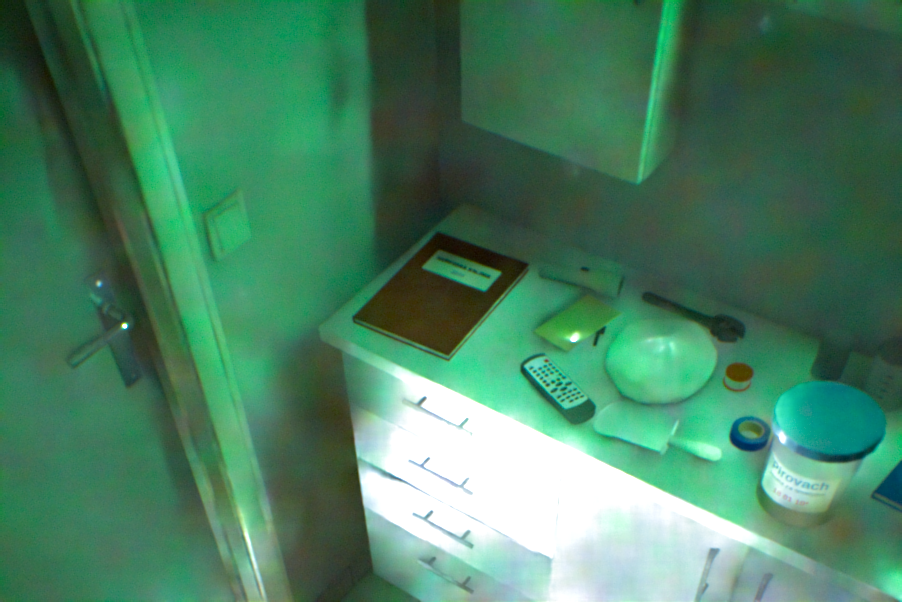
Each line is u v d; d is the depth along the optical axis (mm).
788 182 1637
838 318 1743
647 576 1801
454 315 1829
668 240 1837
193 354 1671
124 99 1354
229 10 1447
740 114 1611
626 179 1662
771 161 1631
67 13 1269
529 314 1849
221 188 1575
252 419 1897
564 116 1655
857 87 1489
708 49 1577
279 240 1737
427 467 1988
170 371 1722
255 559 2109
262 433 1943
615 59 1542
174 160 1456
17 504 1624
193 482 1961
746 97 1589
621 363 1678
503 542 2004
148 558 1954
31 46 1317
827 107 1530
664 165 1744
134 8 1306
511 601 2145
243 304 1732
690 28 1551
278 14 1524
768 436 1620
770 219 1696
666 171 1749
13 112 1334
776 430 1429
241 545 2073
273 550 2145
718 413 1682
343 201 1836
